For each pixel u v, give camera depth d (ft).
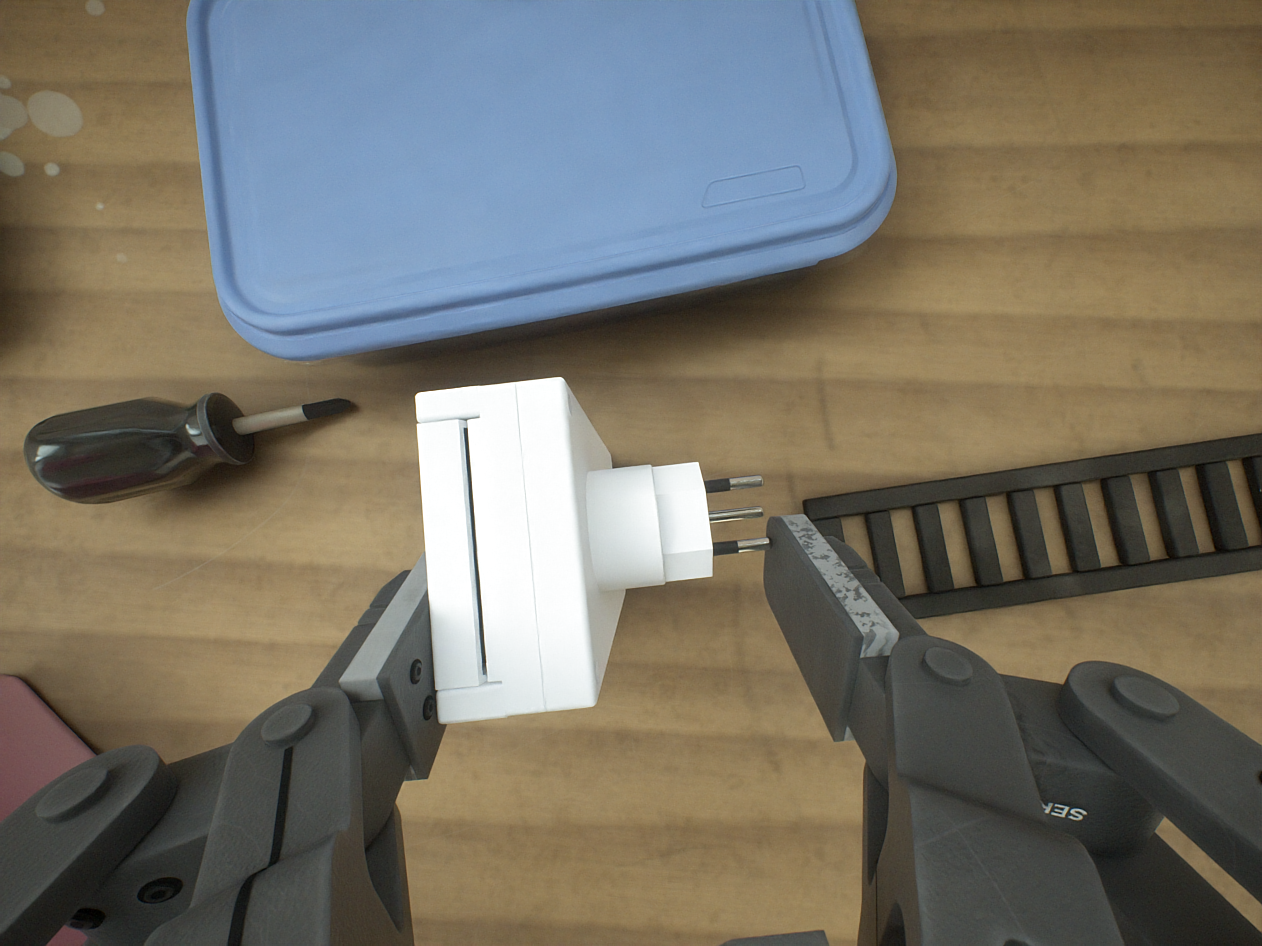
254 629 0.590
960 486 0.570
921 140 0.631
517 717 0.573
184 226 0.643
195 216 0.644
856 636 0.207
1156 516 0.579
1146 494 0.581
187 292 0.634
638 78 0.471
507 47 0.477
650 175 0.464
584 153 0.466
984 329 0.605
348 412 0.613
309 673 0.583
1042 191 0.621
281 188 0.468
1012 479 0.569
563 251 0.461
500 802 0.564
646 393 0.607
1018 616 0.571
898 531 0.584
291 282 0.460
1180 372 0.594
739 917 0.547
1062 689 0.181
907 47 0.644
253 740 0.174
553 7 0.481
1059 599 0.572
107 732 0.582
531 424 0.254
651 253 0.450
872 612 0.221
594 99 0.470
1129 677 0.171
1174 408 0.590
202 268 0.636
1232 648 0.562
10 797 0.484
